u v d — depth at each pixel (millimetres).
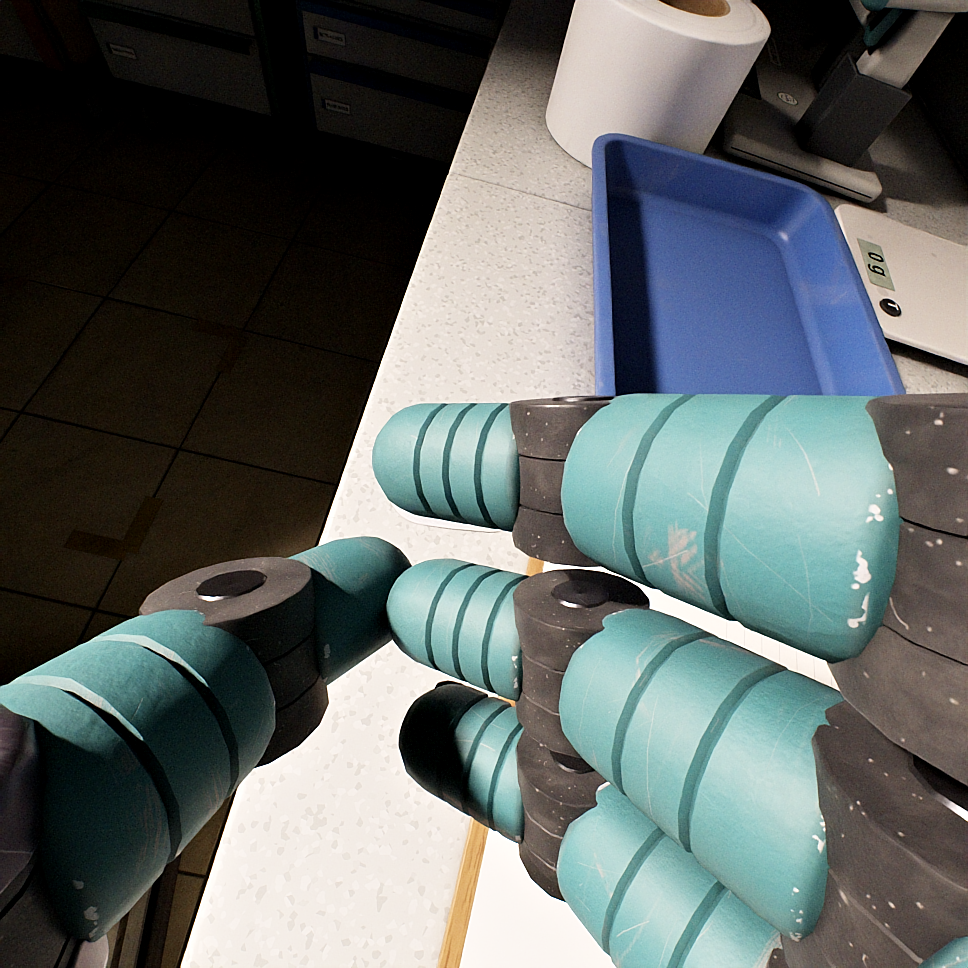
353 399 1296
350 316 1419
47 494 1051
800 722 51
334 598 96
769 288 360
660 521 51
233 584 89
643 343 309
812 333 342
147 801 55
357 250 1544
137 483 1098
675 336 318
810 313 349
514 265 325
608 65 331
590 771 89
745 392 306
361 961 159
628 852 74
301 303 1409
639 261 346
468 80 1289
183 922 785
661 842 73
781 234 388
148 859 54
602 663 69
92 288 1310
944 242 414
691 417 53
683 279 346
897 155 520
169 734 60
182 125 1677
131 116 1655
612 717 64
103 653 64
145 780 55
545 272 327
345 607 97
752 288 356
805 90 499
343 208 1620
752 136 426
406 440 88
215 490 1123
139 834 53
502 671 84
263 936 158
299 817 174
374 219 1622
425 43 1225
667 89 328
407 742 108
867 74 377
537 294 316
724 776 51
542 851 88
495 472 76
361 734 190
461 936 164
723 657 63
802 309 354
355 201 1646
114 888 50
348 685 197
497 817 93
